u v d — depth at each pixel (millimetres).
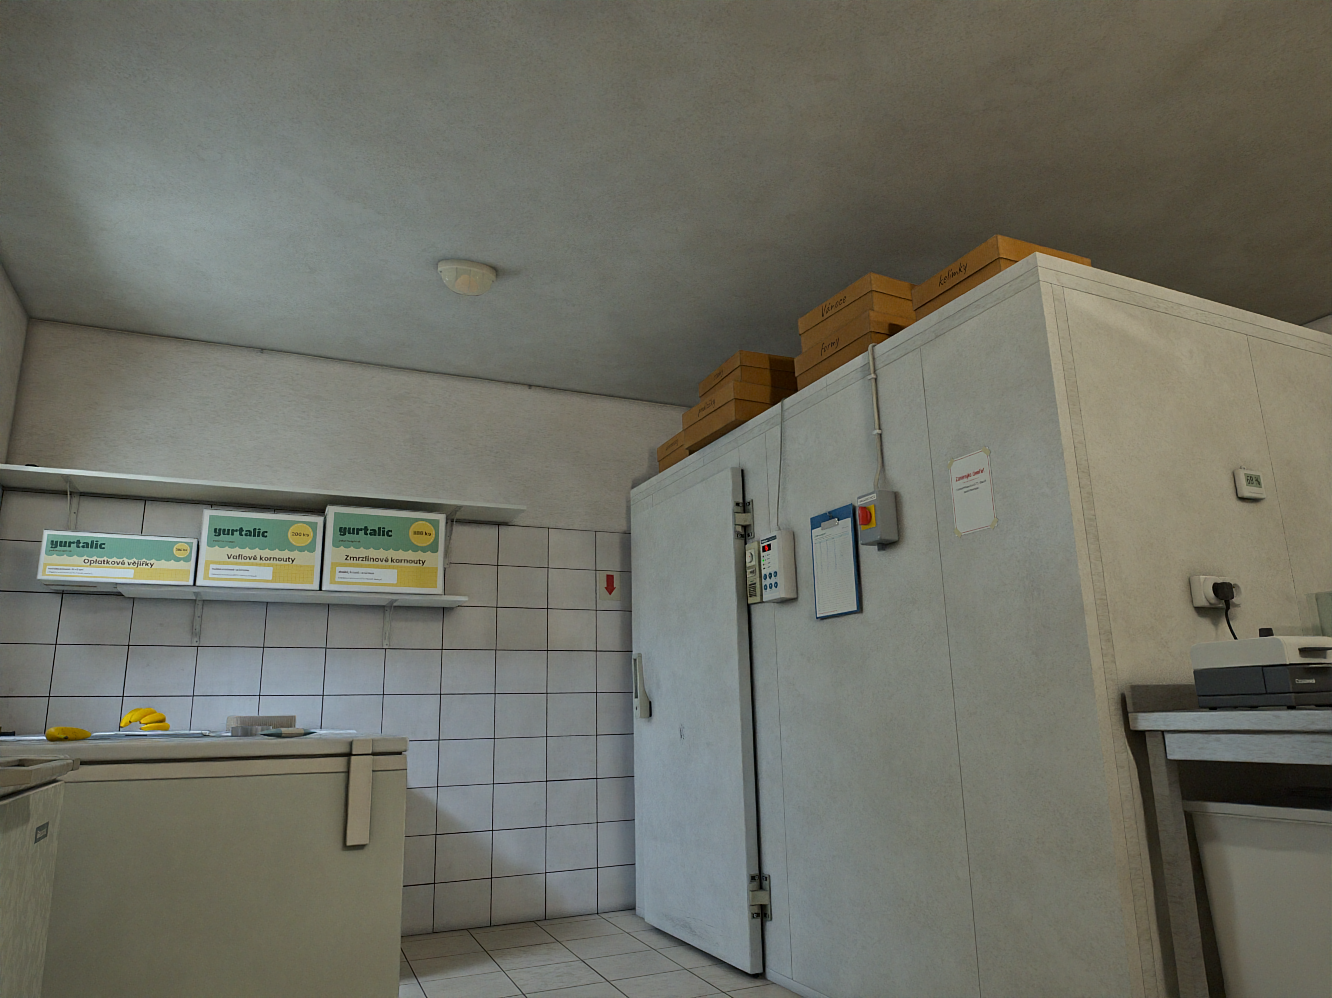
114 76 2245
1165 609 2083
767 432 3284
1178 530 2169
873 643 2627
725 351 4103
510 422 4385
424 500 3808
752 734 3180
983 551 2256
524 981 3018
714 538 3467
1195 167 2738
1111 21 2138
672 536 3819
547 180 2750
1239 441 2365
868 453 2722
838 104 2427
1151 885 1868
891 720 2525
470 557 4142
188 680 3538
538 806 4016
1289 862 1675
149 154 2565
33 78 2240
